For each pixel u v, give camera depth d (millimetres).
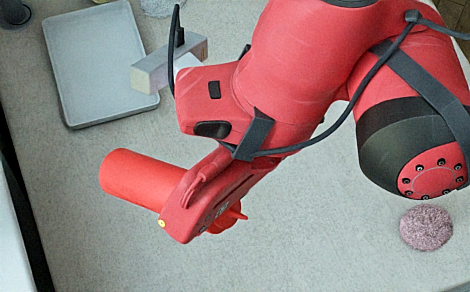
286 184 1188
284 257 1138
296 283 1121
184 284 1118
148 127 1227
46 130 1222
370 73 657
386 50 664
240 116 704
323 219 1164
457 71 661
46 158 1201
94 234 1149
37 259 1634
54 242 1142
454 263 1138
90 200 1172
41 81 1261
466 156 620
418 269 1133
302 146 698
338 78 671
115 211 1165
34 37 1298
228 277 1123
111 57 1281
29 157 1202
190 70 736
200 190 724
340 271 1130
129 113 1223
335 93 714
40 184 1182
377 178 651
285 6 638
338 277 1126
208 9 1328
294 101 685
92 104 1242
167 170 885
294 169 1199
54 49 1285
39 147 1209
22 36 1298
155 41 1298
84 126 1216
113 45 1291
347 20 622
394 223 1163
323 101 700
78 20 1309
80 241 1144
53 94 1251
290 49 646
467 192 1187
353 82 686
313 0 621
